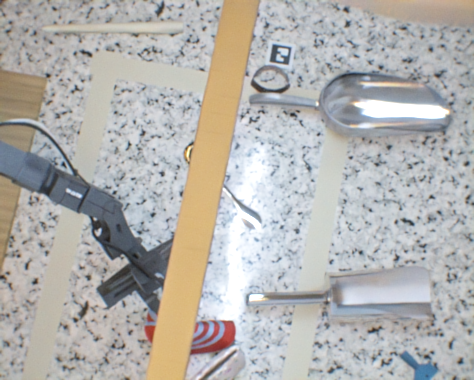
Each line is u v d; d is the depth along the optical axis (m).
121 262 2.089
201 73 2.175
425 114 2.134
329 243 2.100
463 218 2.113
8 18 2.199
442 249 2.099
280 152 2.140
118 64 2.178
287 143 2.144
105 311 2.067
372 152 2.142
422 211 2.116
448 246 2.101
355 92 2.152
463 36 2.198
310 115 2.158
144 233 2.102
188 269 1.221
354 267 2.090
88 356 2.048
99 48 2.186
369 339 2.059
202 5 2.208
